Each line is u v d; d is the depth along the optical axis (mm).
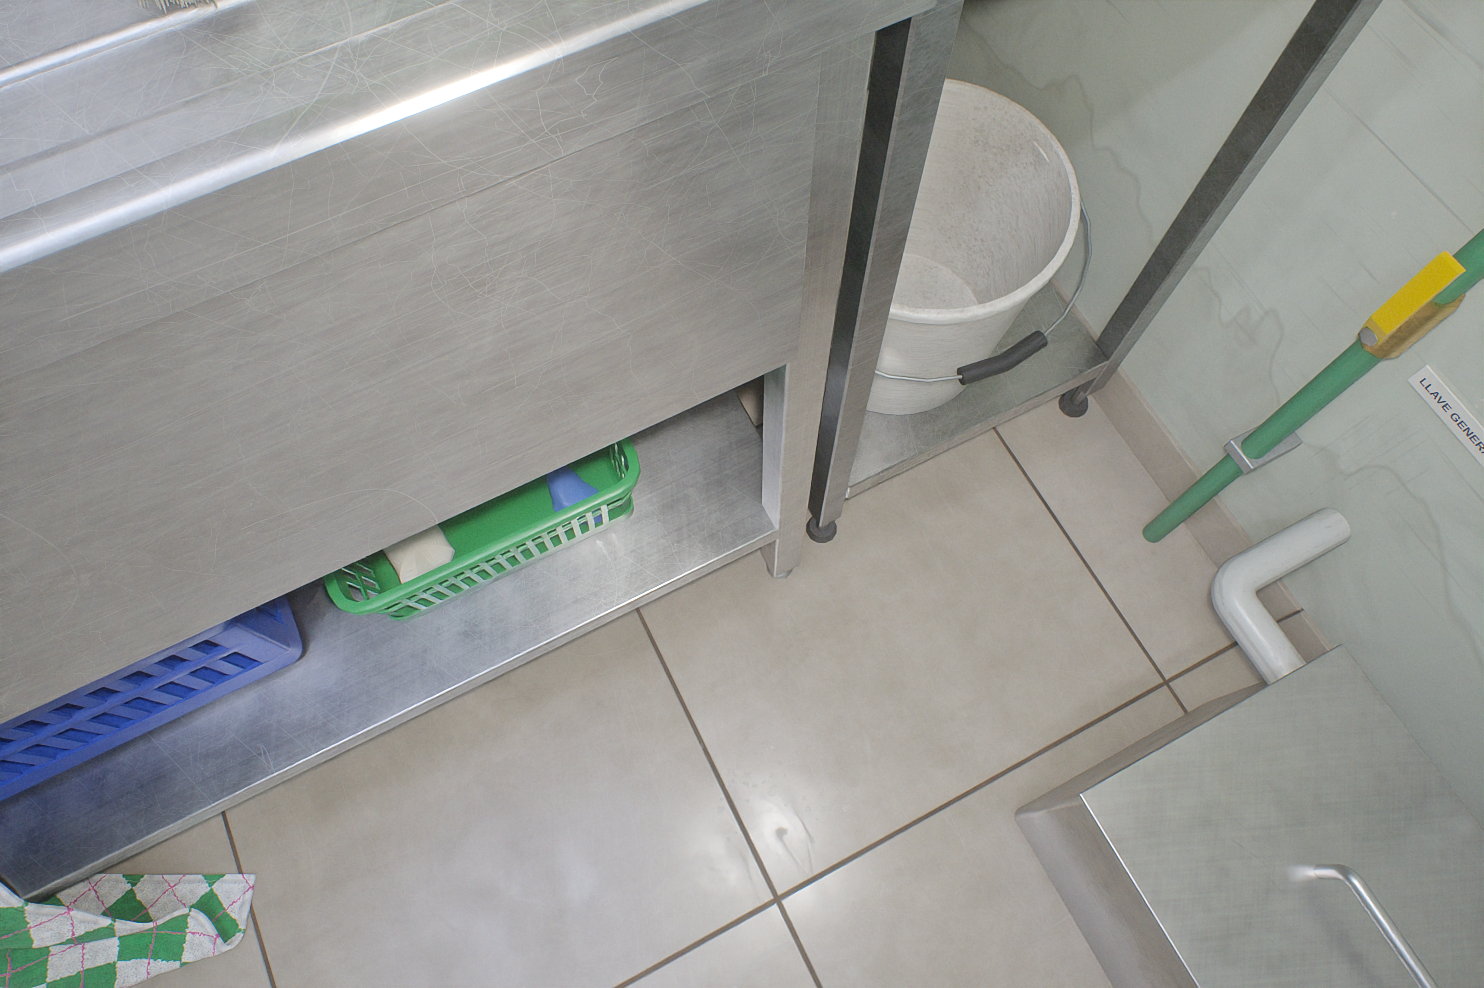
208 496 447
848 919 1026
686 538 976
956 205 1054
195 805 885
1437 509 833
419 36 321
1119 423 1221
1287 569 929
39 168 302
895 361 942
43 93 322
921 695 1113
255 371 390
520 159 351
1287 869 794
